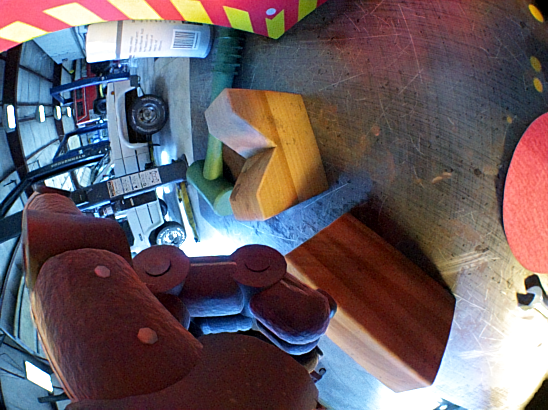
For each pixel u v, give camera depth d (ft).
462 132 0.279
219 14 0.379
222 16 0.391
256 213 0.467
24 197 10.926
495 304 0.232
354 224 0.536
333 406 6.273
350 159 0.531
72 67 31.921
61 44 10.636
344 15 0.372
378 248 0.470
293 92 0.604
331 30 0.422
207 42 0.822
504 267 0.223
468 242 0.312
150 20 0.595
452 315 0.297
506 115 0.176
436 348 0.235
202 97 1.077
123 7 0.230
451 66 0.242
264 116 0.479
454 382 0.287
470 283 0.307
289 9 0.410
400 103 0.374
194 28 0.736
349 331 0.318
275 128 0.497
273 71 0.634
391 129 0.414
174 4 0.292
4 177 7.271
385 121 0.420
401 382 0.226
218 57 0.697
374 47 0.362
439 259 0.382
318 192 0.576
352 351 0.322
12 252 6.964
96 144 16.643
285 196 0.494
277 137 0.498
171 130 10.674
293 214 0.781
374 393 3.991
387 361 0.253
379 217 0.507
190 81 1.149
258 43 0.635
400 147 0.411
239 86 0.798
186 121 8.523
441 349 0.230
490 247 0.261
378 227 0.517
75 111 20.735
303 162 0.549
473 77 0.211
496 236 0.246
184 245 16.698
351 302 0.336
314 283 0.367
